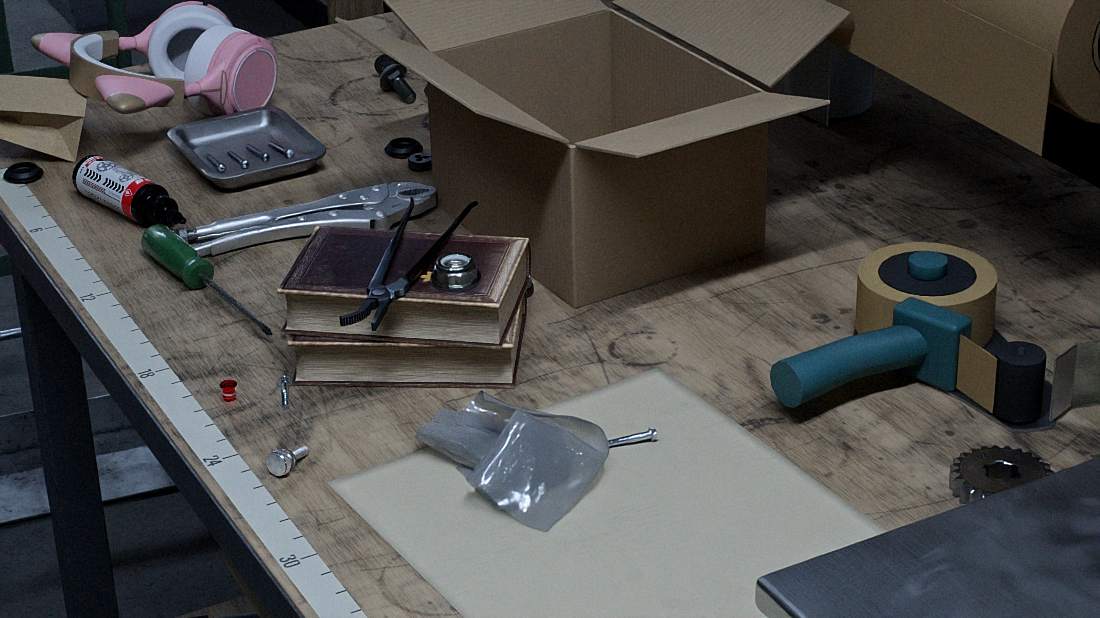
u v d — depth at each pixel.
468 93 1.792
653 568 1.519
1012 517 1.425
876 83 2.267
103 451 3.363
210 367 1.783
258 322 1.817
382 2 4.831
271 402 1.732
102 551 2.486
